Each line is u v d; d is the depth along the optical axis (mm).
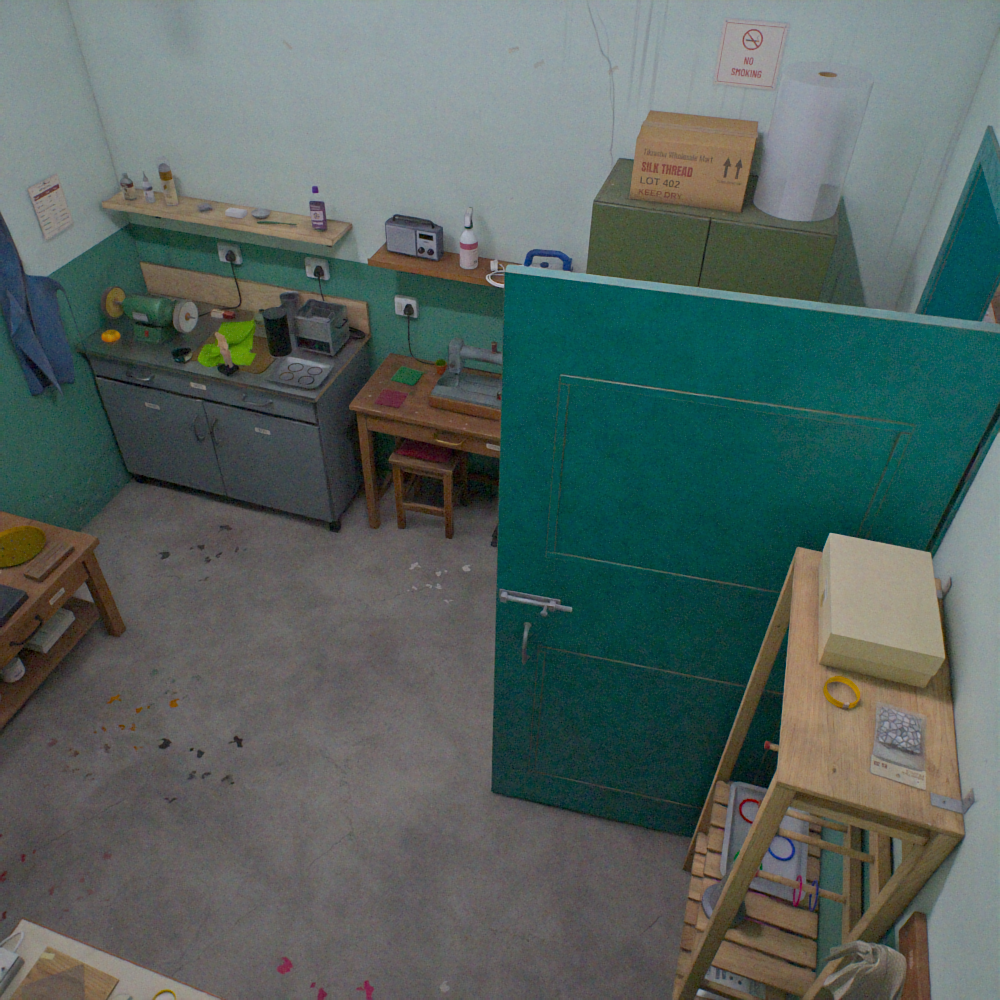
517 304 1759
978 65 2535
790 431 1805
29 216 3396
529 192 3235
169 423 3940
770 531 1995
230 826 2988
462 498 4228
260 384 3576
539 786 2985
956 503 1816
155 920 2747
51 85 3359
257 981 2616
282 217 3597
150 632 3631
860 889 1868
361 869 2880
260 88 3316
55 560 3165
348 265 3710
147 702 3367
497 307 3604
